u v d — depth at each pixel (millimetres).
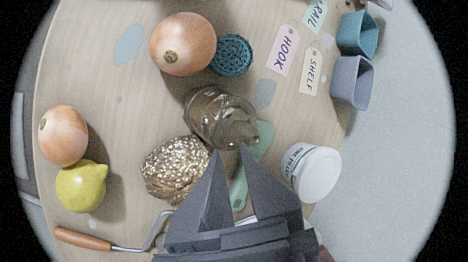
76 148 183
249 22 280
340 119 413
